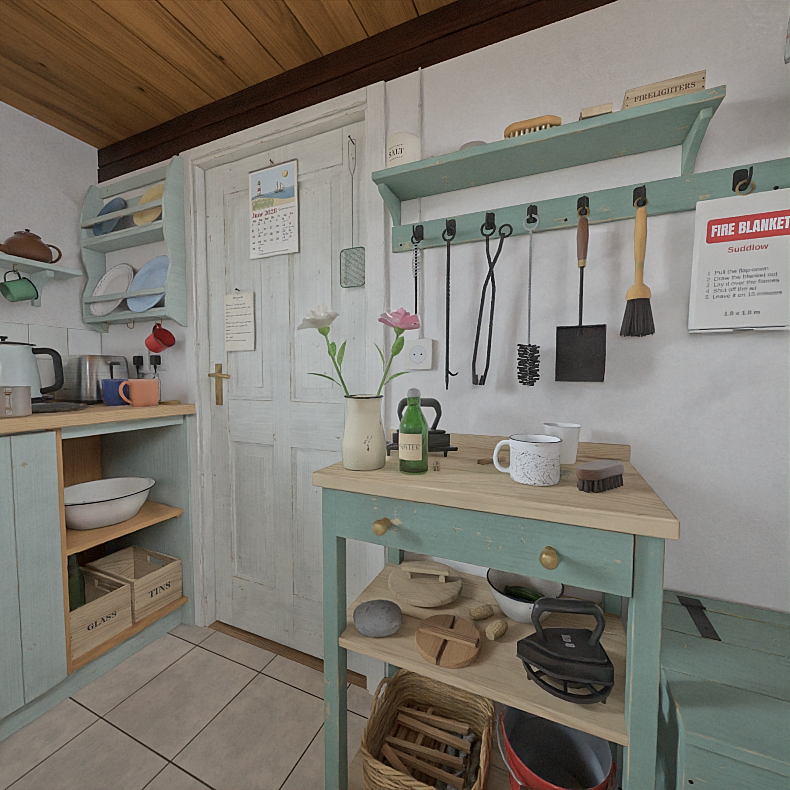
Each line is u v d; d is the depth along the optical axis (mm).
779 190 672
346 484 679
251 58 1123
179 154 1337
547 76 854
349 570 1181
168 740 975
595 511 516
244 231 1294
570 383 866
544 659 613
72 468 1510
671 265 777
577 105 832
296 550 1276
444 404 993
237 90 1249
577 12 834
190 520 1395
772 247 664
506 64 888
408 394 700
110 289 1502
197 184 1334
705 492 772
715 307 708
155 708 1069
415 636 715
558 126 729
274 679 1171
